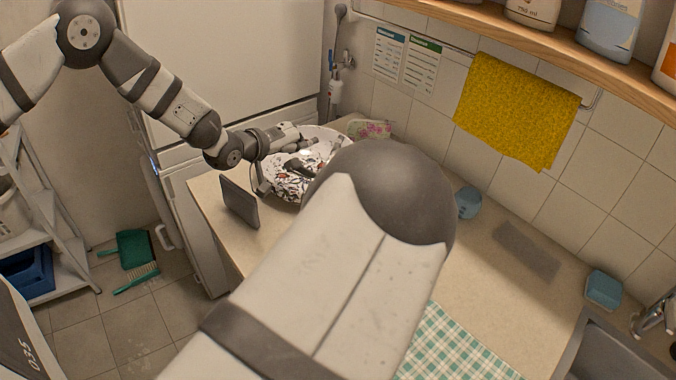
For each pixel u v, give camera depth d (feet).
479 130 1.678
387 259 0.404
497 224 2.212
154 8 2.159
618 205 1.523
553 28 1.347
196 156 3.039
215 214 2.275
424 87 2.734
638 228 1.396
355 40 3.292
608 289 1.435
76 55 0.956
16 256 3.709
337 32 3.193
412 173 0.482
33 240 3.077
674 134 1.122
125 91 1.152
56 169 3.935
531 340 1.385
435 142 2.821
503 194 2.351
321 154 2.873
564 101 1.236
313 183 0.547
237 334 0.290
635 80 0.930
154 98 1.247
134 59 1.142
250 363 0.272
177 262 4.890
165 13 2.233
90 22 0.945
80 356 3.148
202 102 1.425
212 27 2.541
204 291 4.490
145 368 3.270
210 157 1.630
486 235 2.128
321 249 0.390
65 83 3.583
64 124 3.789
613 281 1.475
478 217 2.285
